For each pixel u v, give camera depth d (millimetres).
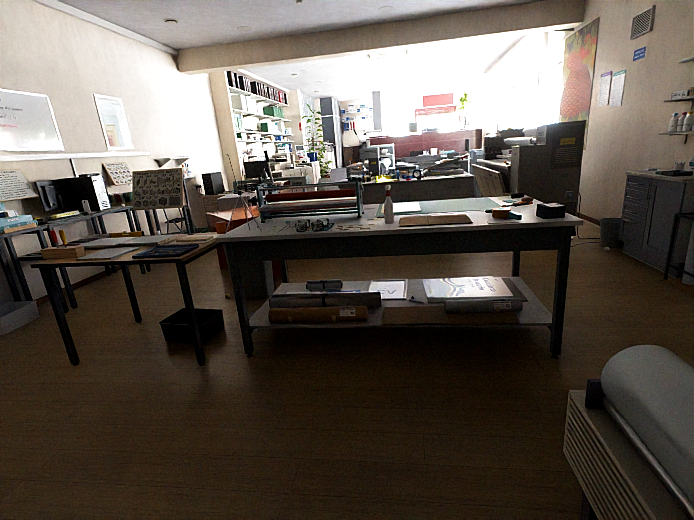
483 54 9462
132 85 5828
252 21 5780
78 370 2794
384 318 2665
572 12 5976
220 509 1596
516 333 2796
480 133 12819
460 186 5164
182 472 1801
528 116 9018
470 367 2428
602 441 758
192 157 7364
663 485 638
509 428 1901
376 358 2617
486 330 2874
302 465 1780
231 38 6520
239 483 1713
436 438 1874
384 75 11133
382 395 2226
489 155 6712
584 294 3359
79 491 1749
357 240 2401
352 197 2934
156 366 2755
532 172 4729
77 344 3210
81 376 2710
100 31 5265
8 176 3952
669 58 4089
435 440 1862
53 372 2797
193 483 1734
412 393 2222
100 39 5258
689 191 3316
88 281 4892
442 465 1717
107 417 2242
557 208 2211
